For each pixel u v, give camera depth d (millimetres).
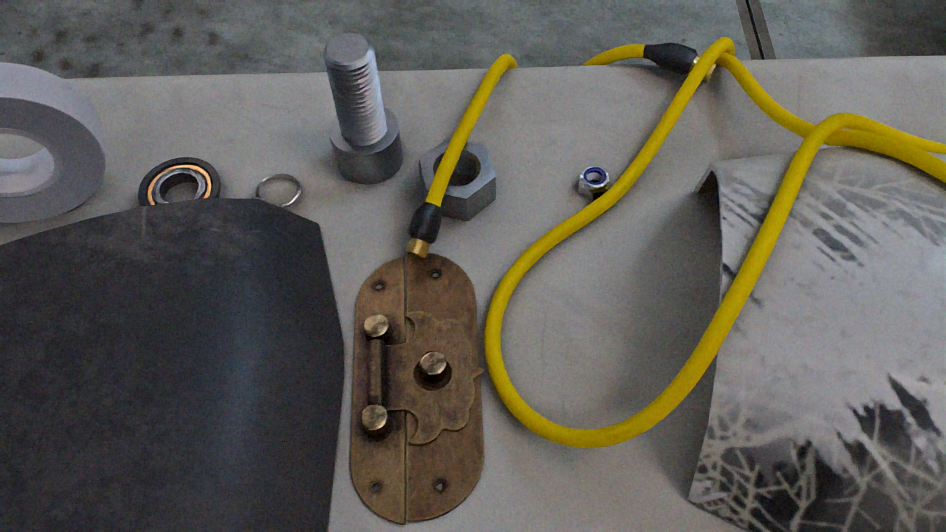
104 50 1485
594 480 304
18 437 265
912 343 270
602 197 363
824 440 268
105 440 265
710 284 347
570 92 405
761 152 384
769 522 287
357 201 372
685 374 271
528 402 320
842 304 276
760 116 395
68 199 364
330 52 328
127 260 302
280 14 1528
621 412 317
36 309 289
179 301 295
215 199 326
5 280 297
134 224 311
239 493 266
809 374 270
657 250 356
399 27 1508
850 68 411
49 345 281
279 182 378
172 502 257
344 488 303
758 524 289
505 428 314
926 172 311
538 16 1519
